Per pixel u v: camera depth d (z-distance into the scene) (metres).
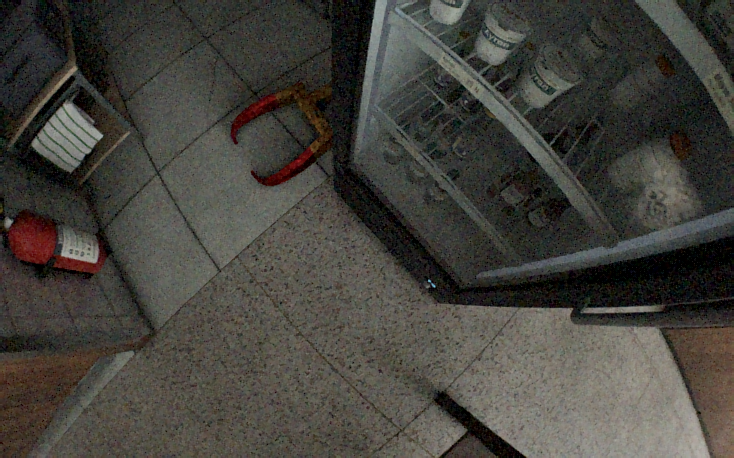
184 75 1.319
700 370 1.069
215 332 1.076
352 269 1.216
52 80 0.589
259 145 1.283
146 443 0.875
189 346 1.042
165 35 1.369
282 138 1.305
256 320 1.115
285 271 1.177
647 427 1.187
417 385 1.136
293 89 1.278
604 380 1.234
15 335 0.323
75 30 0.902
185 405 0.972
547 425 1.146
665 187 0.206
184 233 1.148
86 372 0.792
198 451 0.922
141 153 1.193
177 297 1.082
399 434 1.074
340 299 1.182
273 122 1.317
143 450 0.859
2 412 0.304
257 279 1.154
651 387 1.256
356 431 1.057
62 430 0.745
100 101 0.832
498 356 1.205
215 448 0.943
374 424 1.074
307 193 1.263
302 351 1.112
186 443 0.922
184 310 1.074
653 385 1.261
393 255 1.250
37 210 0.641
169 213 1.156
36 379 0.478
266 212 1.221
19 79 0.453
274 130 1.309
